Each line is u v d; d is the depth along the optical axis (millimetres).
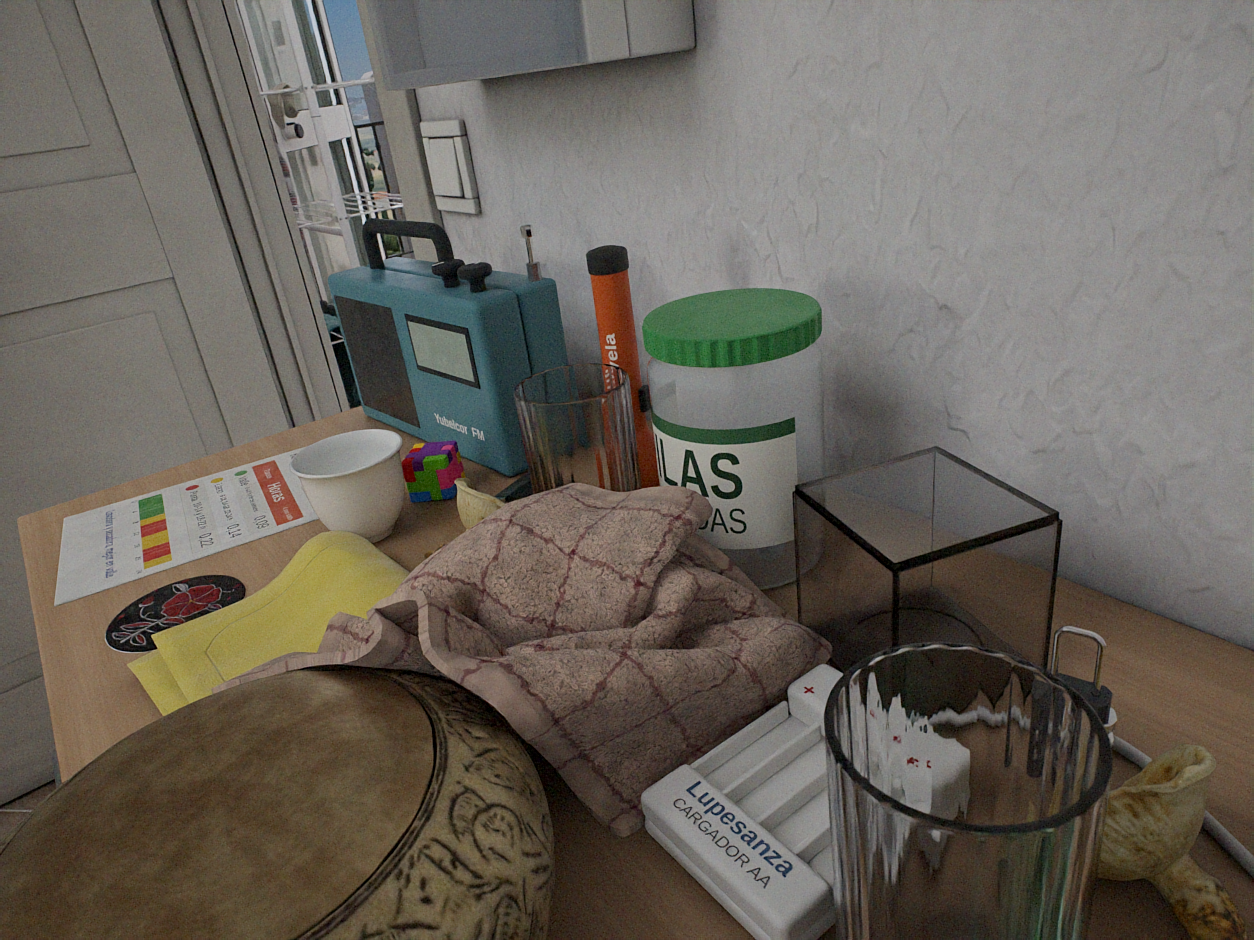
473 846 233
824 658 360
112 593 535
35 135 1371
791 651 347
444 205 835
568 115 632
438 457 582
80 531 623
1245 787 304
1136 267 352
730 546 436
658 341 411
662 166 566
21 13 1323
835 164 454
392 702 276
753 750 337
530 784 268
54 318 1453
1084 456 398
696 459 421
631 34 476
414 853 225
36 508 1507
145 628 489
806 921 263
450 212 848
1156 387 362
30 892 223
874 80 418
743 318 413
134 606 514
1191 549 374
